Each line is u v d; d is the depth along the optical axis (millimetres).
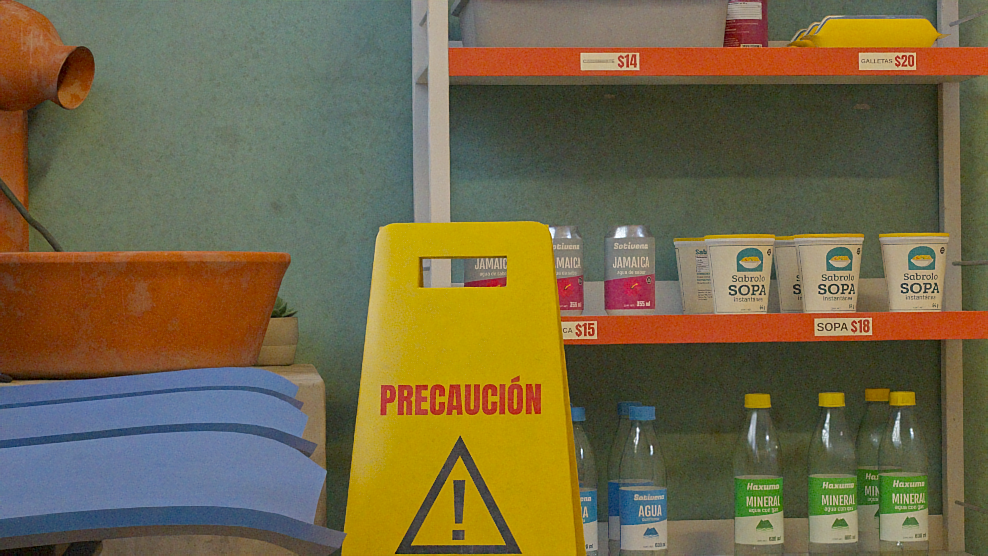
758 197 3193
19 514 1087
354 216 3136
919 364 3217
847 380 3206
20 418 1759
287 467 1231
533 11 2882
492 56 2823
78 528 843
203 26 3116
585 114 3169
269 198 3124
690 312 3074
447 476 2474
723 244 2892
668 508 3179
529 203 3160
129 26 3106
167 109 3111
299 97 3129
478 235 2555
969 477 3223
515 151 3159
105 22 3102
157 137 3109
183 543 2555
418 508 2467
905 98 3215
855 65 2870
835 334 2866
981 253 3226
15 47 2956
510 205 3158
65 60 3031
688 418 3182
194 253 2630
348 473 3133
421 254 2553
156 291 2619
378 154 3139
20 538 858
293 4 3128
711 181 3187
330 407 3131
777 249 3047
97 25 3101
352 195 3136
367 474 2482
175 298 2634
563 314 2876
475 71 2821
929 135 3219
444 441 2487
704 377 3185
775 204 3196
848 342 3206
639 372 3175
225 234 3118
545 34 2886
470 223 2560
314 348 3130
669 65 2846
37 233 3093
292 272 3127
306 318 3129
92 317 2605
